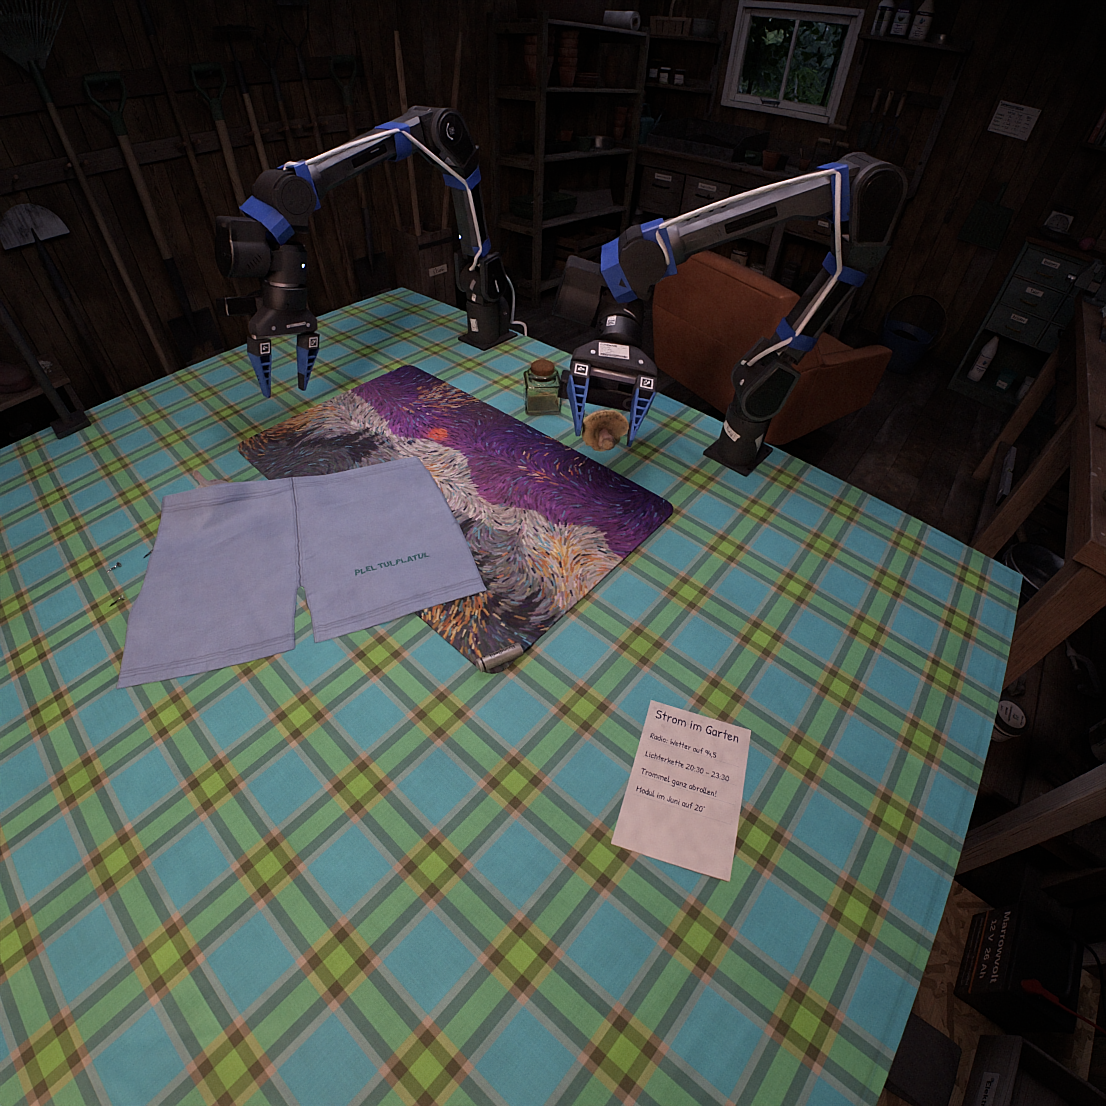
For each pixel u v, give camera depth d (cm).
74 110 143.0
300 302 69.9
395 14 200.5
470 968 36.4
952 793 46.6
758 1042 33.4
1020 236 252.6
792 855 42.9
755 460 81.6
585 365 61.4
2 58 122.9
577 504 72.5
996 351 267.4
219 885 38.7
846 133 281.2
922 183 270.5
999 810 108.0
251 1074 30.4
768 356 73.5
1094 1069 75.5
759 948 37.9
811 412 187.4
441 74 231.7
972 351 299.0
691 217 55.2
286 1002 33.7
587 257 338.4
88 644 53.3
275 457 77.2
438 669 54.5
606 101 318.7
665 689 54.2
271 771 45.8
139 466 75.4
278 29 173.4
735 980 36.3
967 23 216.7
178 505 64.8
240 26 159.7
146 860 39.3
